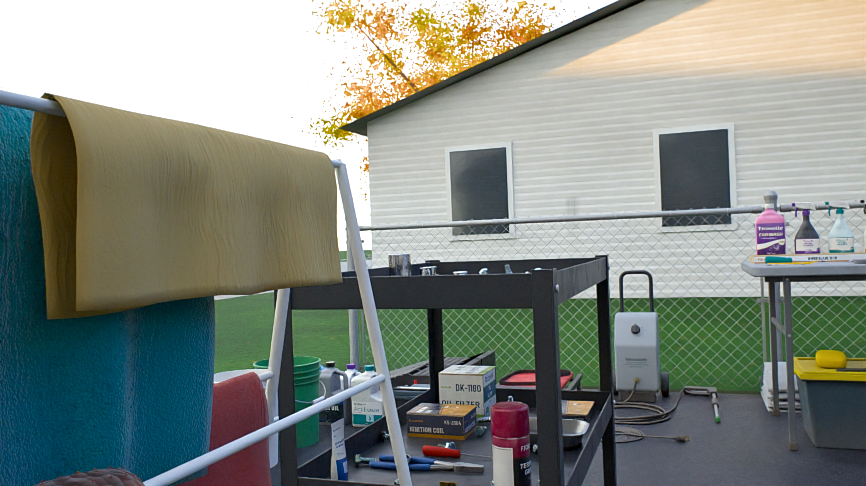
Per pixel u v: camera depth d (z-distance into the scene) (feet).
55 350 1.779
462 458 4.372
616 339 12.619
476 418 5.271
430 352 5.839
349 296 3.557
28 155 1.712
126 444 1.909
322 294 3.608
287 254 2.475
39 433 1.739
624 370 12.529
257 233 2.333
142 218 1.782
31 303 1.732
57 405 1.779
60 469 1.781
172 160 1.905
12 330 1.676
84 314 1.773
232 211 2.145
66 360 1.795
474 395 5.274
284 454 3.682
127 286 1.719
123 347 1.901
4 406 1.637
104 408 1.848
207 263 2.035
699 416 11.351
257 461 2.874
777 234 10.994
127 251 1.718
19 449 1.680
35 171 1.673
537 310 3.229
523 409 3.380
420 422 4.884
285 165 2.491
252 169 2.281
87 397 1.823
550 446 3.217
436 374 5.895
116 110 1.793
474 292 3.338
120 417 1.883
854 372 9.242
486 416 5.301
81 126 1.631
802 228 10.908
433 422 4.853
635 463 9.124
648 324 12.553
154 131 1.868
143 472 2.100
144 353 2.090
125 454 1.903
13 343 1.677
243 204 2.208
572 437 4.393
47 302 1.669
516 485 3.356
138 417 2.070
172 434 2.174
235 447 1.960
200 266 2.018
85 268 1.614
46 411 1.757
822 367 9.719
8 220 1.655
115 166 1.694
